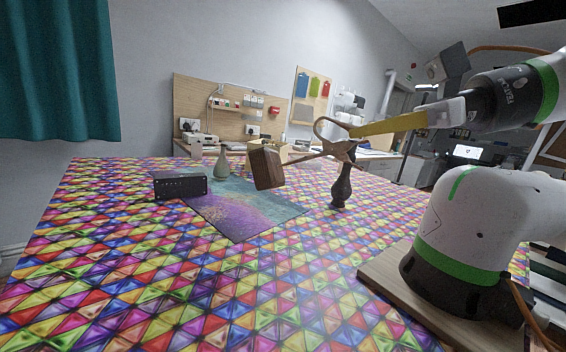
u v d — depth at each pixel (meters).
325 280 0.406
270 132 2.133
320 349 0.281
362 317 0.339
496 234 0.313
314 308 0.341
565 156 2.751
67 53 1.051
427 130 5.294
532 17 2.310
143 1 1.265
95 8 1.069
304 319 0.320
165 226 0.495
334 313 0.338
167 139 1.585
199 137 1.435
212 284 0.356
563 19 2.262
